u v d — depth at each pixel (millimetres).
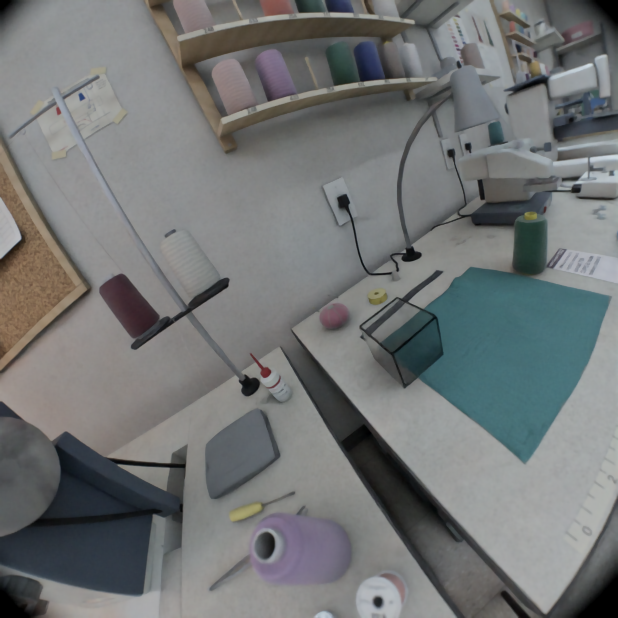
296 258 510
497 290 290
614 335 125
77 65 200
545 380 152
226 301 472
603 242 211
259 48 325
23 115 185
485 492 116
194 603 106
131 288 263
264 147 407
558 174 491
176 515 293
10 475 71
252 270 477
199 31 208
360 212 543
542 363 166
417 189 601
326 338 422
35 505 74
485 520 99
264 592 110
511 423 145
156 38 243
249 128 382
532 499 90
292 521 103
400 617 70
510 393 167
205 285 286
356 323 417
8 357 267
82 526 111
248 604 103
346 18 279
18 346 276
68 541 90
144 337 267
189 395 495
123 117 279
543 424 126
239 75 260
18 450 87
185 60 257
